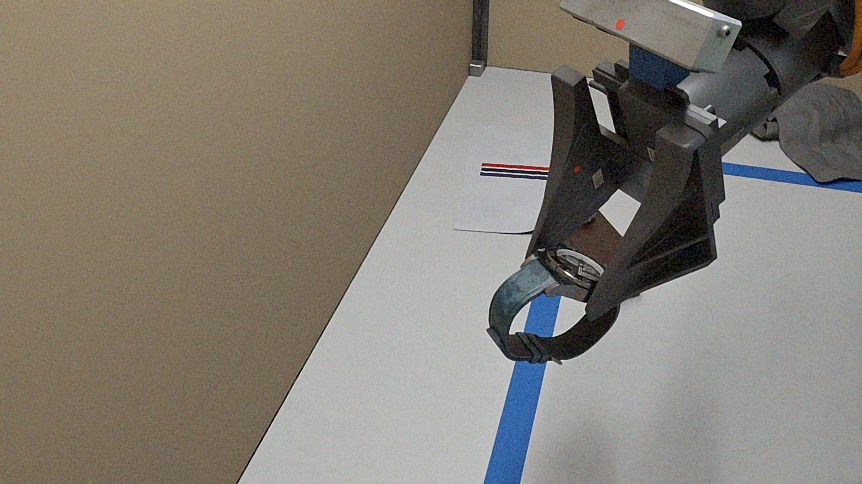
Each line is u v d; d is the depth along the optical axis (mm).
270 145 539
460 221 836
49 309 351
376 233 817
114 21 360
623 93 393
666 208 382
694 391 646
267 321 585
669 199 379
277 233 576
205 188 465
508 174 909
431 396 646
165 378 458
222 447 548
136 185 398
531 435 613
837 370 662
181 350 470
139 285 416
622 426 618
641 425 619
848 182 887
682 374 661
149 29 386
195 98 437
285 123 556
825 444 602
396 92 800
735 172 907
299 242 619
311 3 564
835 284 749
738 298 735
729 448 600
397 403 640
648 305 729
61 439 375
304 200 614
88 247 370
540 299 738
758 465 587
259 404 598
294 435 616
